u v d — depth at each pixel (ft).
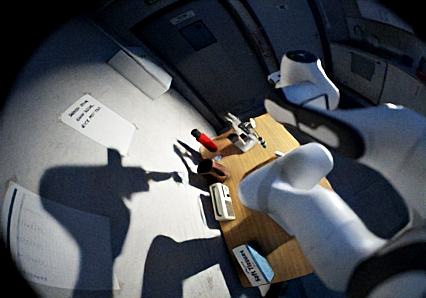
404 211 1.966
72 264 0.285
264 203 0.881
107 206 0.857
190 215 1.860
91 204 0.717
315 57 0.572
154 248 1.040
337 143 0.479
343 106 4.536
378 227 2.359
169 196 1.699
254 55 4.095
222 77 4.839
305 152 0.905
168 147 2.271
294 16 2.150
